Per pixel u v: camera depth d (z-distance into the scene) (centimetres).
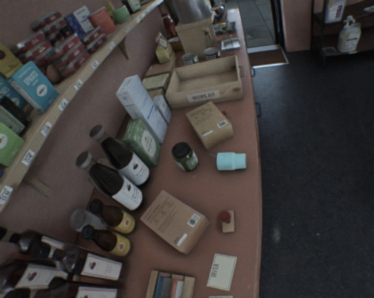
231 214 48.3
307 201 127.0
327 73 198.0
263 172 155.2
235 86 72.2
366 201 109.0
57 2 58.2
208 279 40.8
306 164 144.9
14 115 33.9
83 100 71.9
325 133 154.4
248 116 69.5
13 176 28.2
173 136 75.8
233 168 55.6
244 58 94.7
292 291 94.9
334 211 114.2
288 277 100.6
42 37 47.1
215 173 59.7
